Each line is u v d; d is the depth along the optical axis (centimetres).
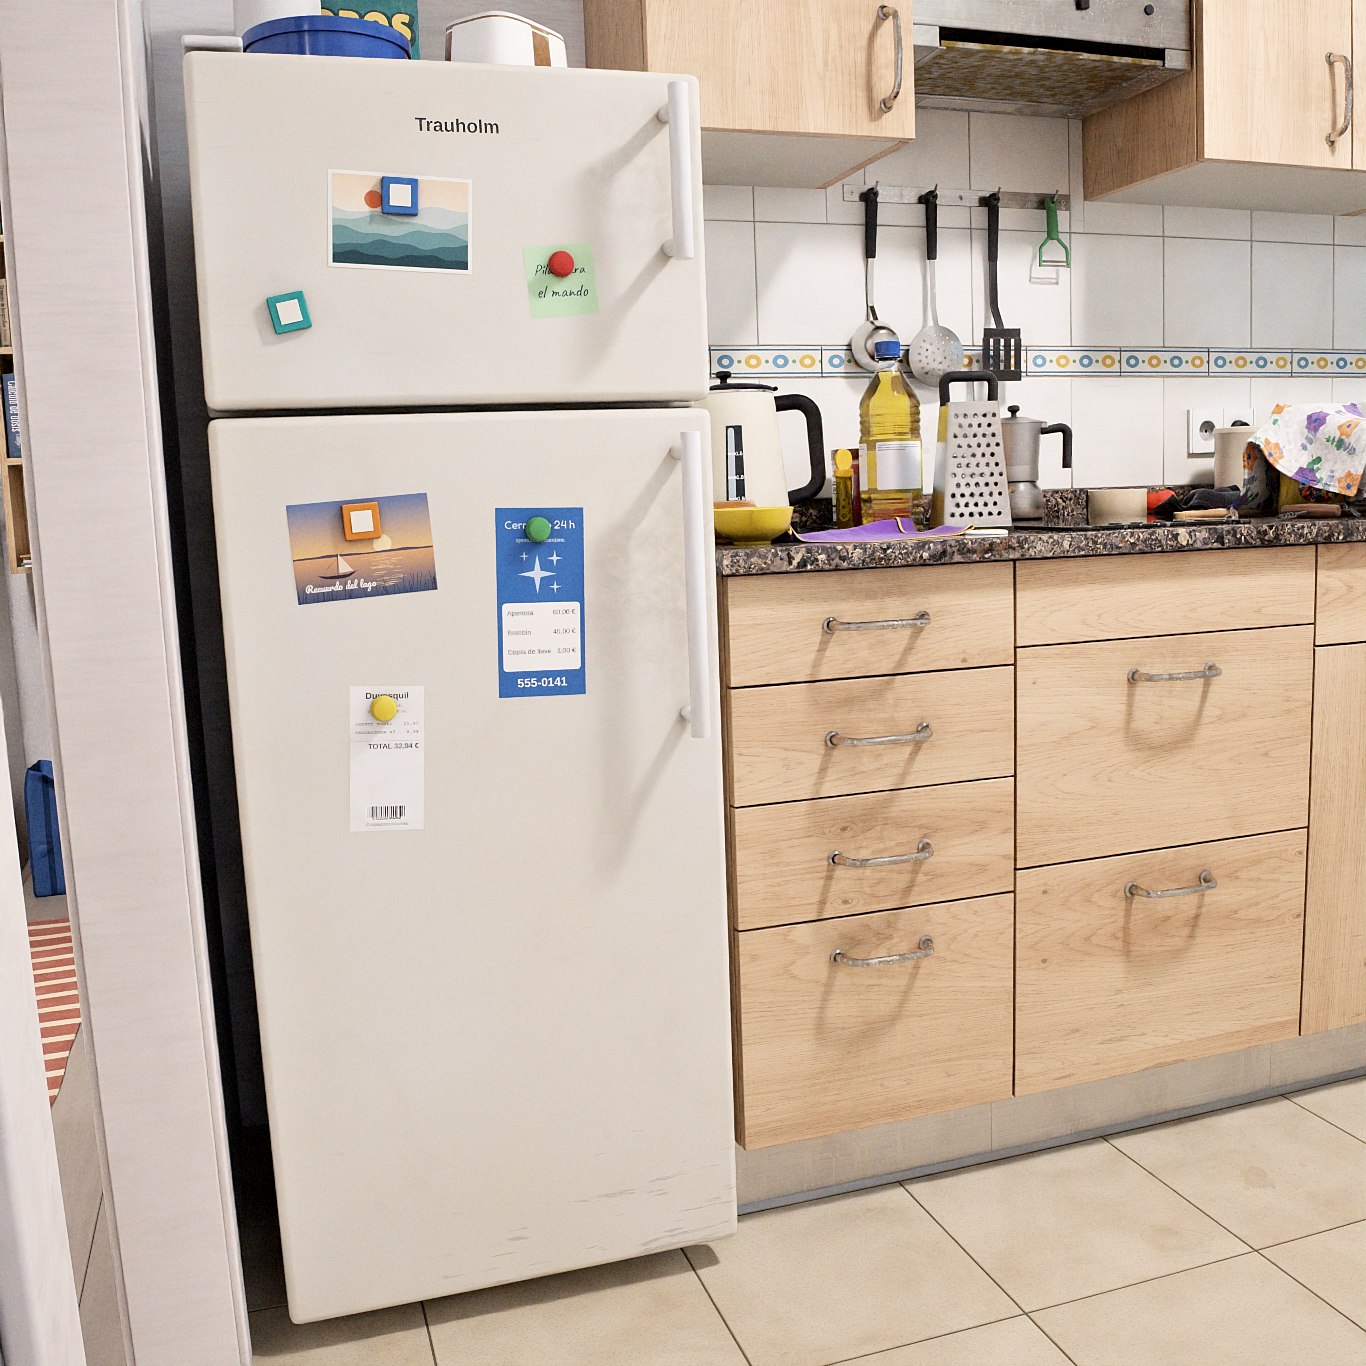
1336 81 210.0
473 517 145.4
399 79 137.3
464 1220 154.9
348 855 145.7
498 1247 156.7
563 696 150.9
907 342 227.4
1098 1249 167.2
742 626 163.2
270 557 139.4
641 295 148.1
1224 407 249.0
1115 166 225.1
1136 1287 158.6
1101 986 186.3
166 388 173.1
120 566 130.5
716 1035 162.0
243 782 141.4
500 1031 153.5
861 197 221.3
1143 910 186.9
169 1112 138.3
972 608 172.6
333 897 145.7
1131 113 219.6
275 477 138.5
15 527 360.6
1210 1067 202.0
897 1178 186.7
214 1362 143.0
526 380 145.3
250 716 140.7
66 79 123.5
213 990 170.3
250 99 133.2
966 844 176.7
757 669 164.4
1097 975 185.9
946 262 227.9
